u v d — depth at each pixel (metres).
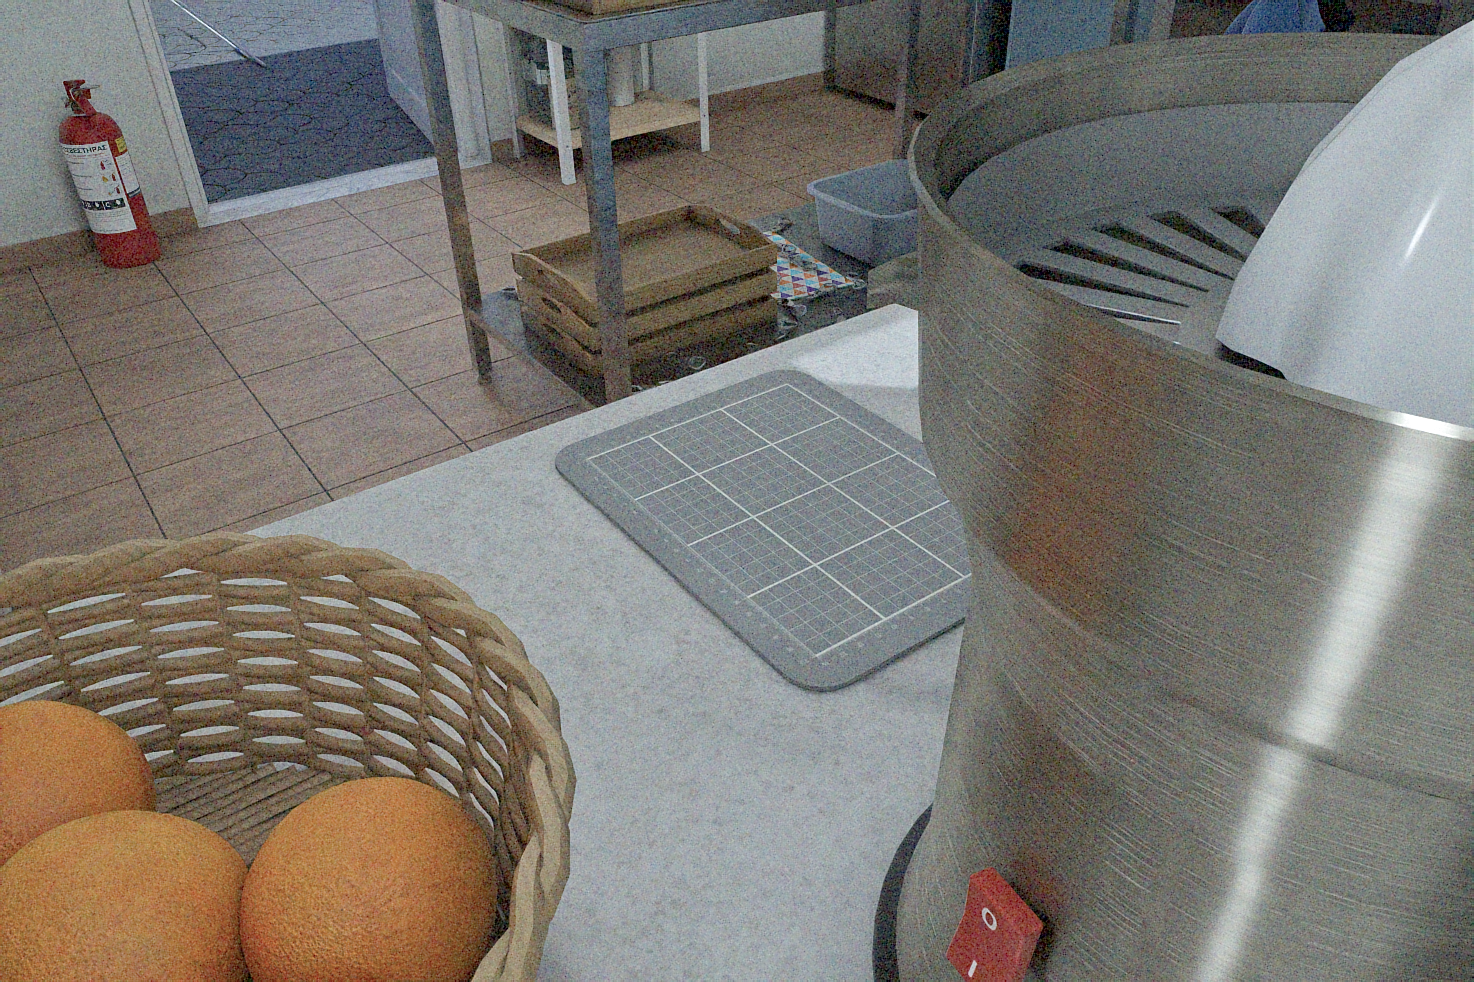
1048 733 0.222
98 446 2.413
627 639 0.501
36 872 0.306
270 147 4.160
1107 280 0.248
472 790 0.390
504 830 0.367
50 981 0.292
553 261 2.354
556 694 0.473
